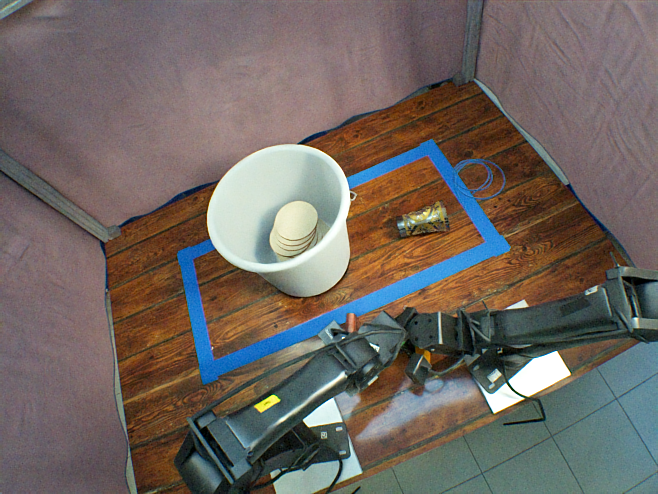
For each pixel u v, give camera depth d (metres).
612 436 1.318
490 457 1.380
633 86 0.656
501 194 1.003
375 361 0.560
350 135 1.189
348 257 0.968
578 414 1.379
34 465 0.631
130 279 1.109
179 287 1.064
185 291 1.055
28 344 0.744
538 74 0.908
